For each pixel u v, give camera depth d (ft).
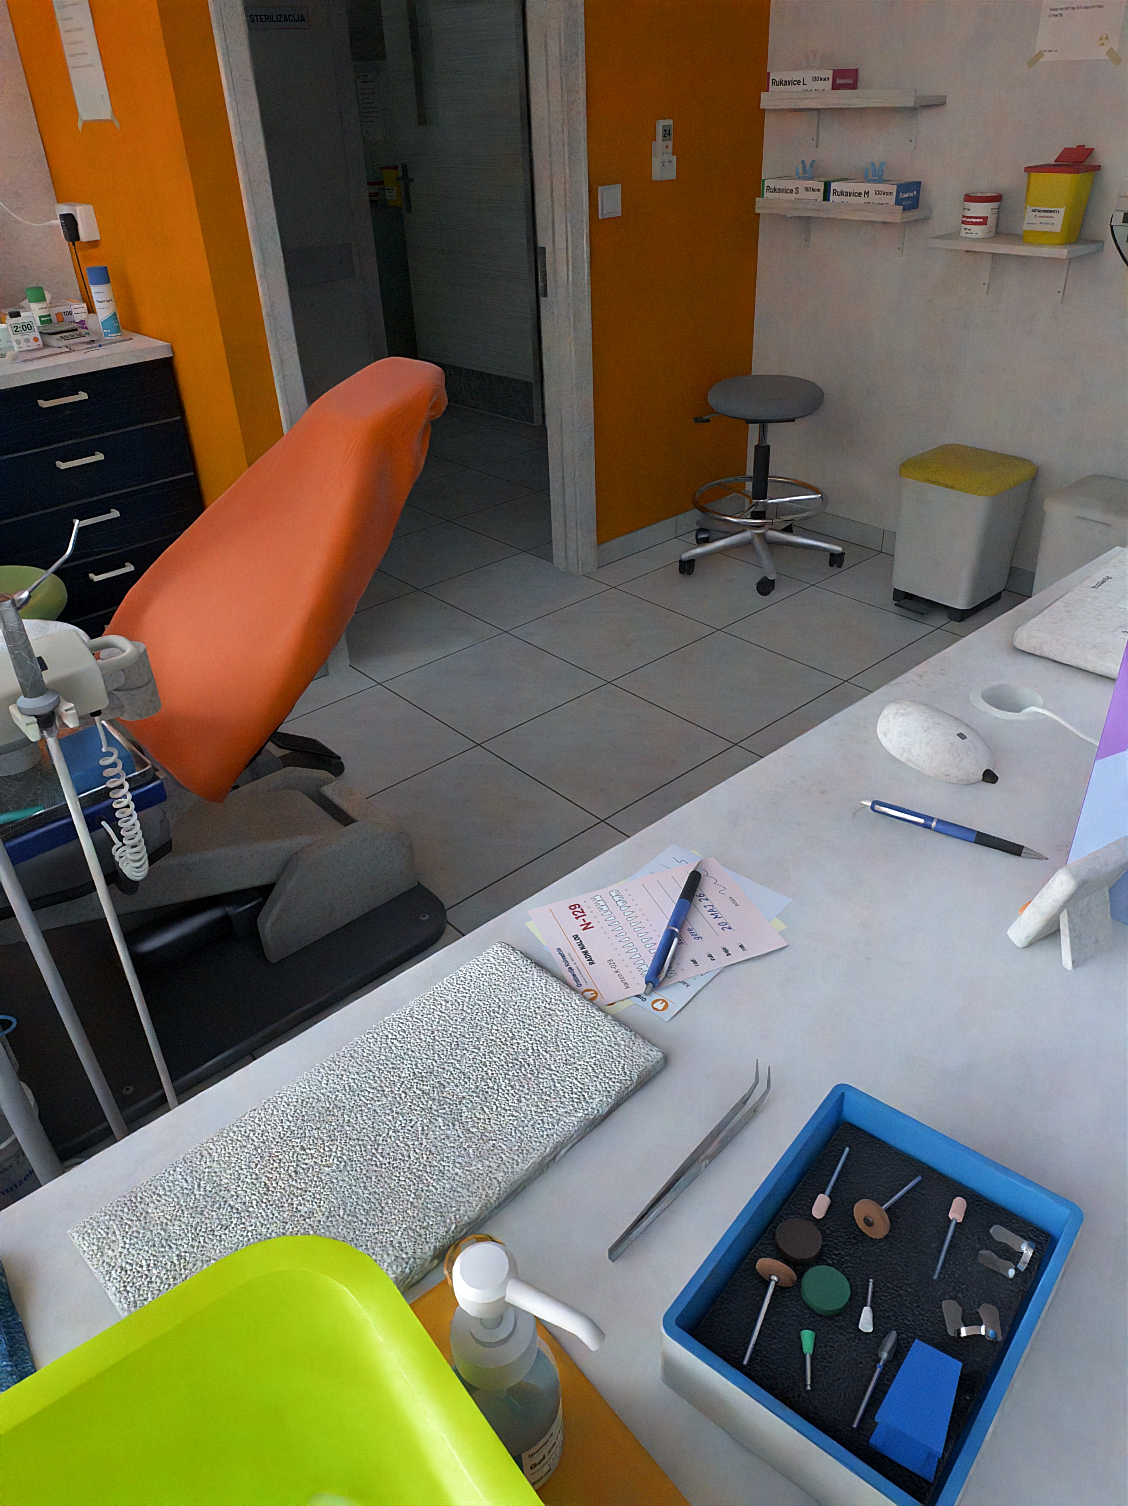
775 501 11.228
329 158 12.304
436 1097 1.981
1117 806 2.237
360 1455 1.382
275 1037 6.043
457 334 16.940
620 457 11.284
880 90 9.273
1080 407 9.551
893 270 10.388
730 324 11.622
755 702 9.072
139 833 3.299
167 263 8.215
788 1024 2.137
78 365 8.271
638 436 11.343
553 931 2.387
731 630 10.254
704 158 10.464
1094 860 2.137
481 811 7.881
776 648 9.899
